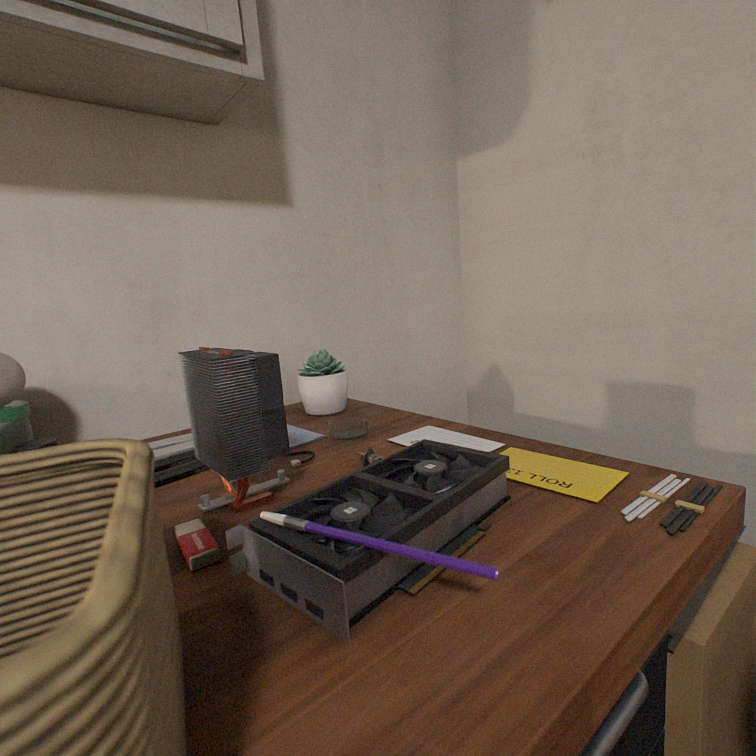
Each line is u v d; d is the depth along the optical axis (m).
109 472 0.245
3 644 0.237
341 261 0.894
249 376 0.391
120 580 0.116
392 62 0.927
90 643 0.098
